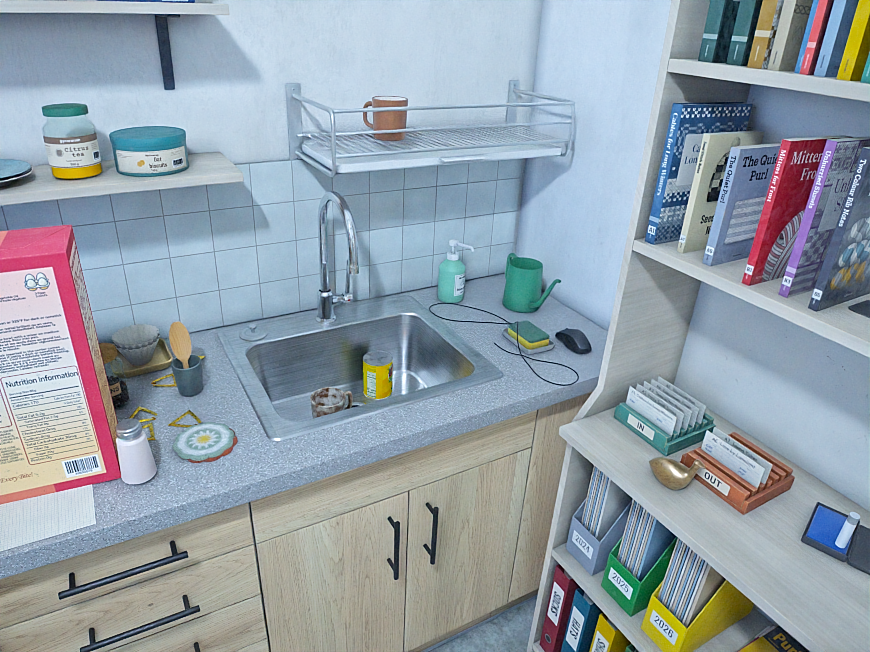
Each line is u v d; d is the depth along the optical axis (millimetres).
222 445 1096
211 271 1442
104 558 991
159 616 1100
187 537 1057
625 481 1130
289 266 1537
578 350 1464
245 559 1145
